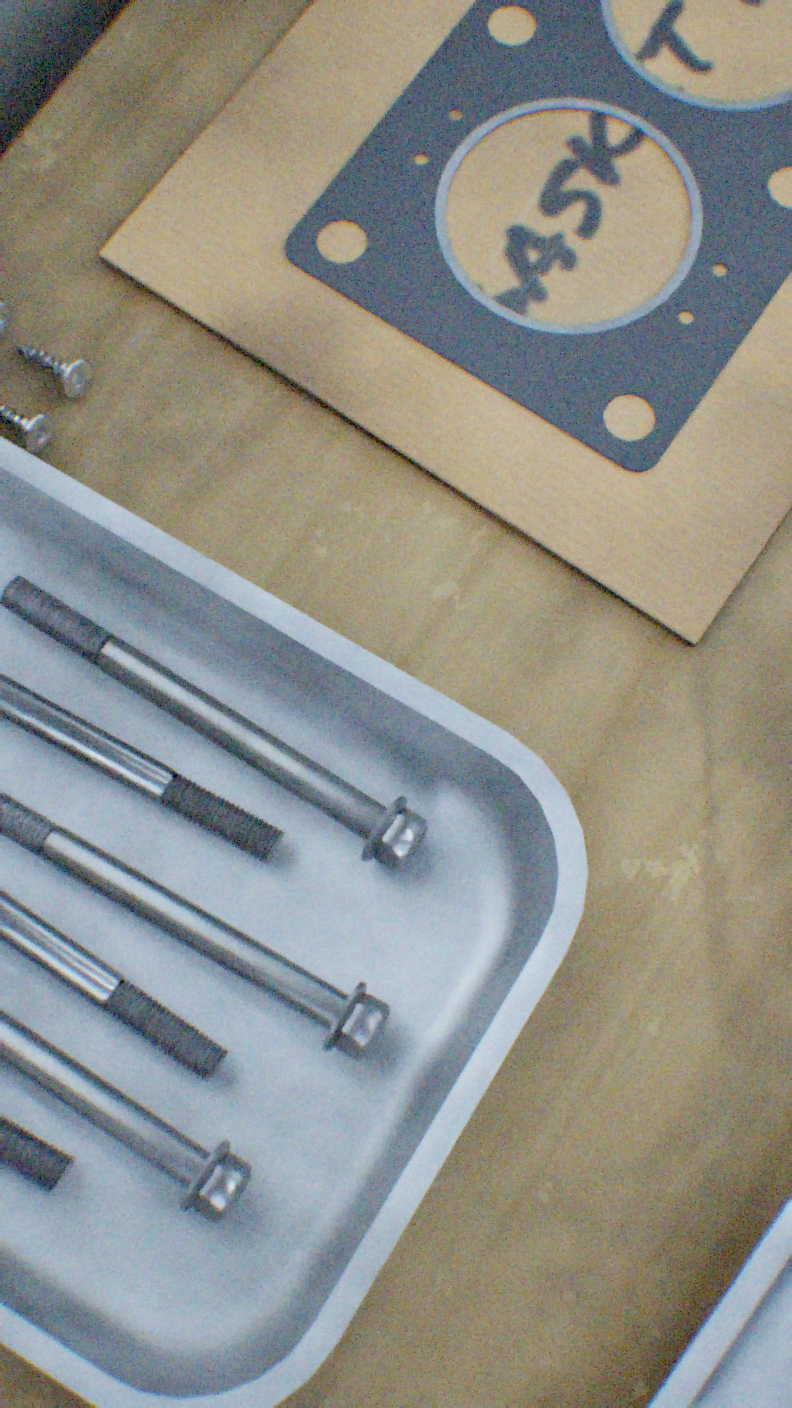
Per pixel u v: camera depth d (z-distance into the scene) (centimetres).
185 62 45.8
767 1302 36.6
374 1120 38.0
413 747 39.4
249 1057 38.4
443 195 44.1
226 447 42.8
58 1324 35.0
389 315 43.2
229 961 37.8
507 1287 37.3
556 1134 38.2
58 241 44.3
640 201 44.2
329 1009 37.3
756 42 45.5
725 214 44.0
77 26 50.7
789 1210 35.0
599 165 44.5
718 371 42.8
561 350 42.9
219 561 41.9
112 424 42.9
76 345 43.5
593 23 45.5
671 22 45.6
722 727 40.7
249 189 44.3
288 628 38.3
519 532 41.9
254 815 39.9
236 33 46.0
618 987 39.1
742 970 39.2
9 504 40.8
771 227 43.9
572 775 40.4
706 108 44.8
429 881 39.4
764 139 44.6
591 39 45.4
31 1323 34.3
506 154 44.6
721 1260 37.5
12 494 40.2
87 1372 34.0
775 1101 38.4
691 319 43.2
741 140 44.6
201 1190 36.1
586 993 39.0
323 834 39.8
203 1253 37.2
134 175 44.9
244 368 43.3
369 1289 37.3
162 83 45.6
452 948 39.0
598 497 41.9
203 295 43.5
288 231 44.0
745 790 40.3
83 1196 37.6
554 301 43.4
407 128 44.7
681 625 41.0
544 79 45.1
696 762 40.5
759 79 45.2
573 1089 38.5
